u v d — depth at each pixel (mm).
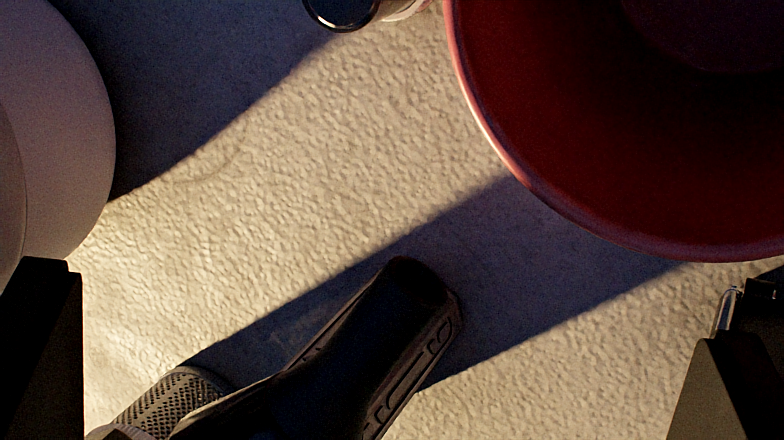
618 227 235
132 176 397
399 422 391
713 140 271
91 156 364
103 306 423
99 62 385
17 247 335
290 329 395
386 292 211
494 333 365
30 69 341
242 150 376
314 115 362
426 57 341
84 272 421
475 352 370
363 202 366
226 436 230
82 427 150
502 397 373
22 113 332
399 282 210
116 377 433
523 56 253
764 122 274
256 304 396
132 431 370
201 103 376
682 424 147
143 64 379
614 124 267
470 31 234
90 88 364
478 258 358
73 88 356
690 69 304
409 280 221
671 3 300
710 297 334
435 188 355
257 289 394
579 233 342
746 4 293
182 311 410
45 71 347
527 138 242
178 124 382
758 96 289
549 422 369
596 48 287
